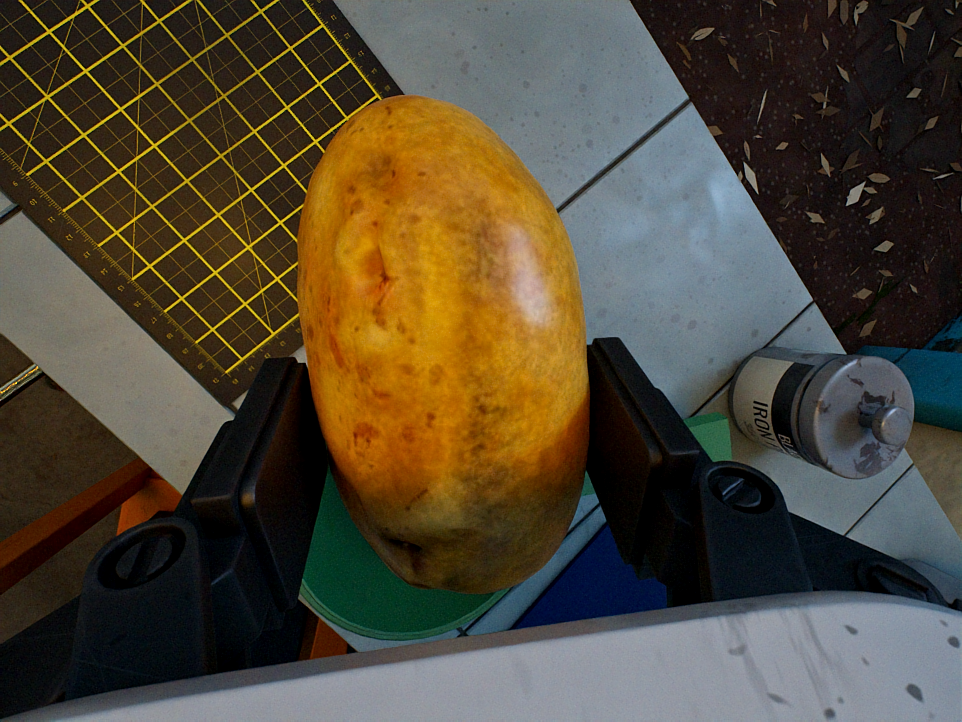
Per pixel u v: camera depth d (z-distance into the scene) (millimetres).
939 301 985
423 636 261
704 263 388
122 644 52
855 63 885
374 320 79
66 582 1004
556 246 88
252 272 310
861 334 943
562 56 346
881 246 934
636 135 364
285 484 83
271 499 76
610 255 369
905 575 65
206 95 294
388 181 81
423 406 80
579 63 349
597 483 107
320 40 306
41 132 277
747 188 854
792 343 416
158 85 288
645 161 368
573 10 344
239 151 301
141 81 286
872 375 329
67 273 288
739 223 392
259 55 299
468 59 331
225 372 311
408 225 77
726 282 395
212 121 296
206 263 303
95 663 50
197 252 301
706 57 811
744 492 74
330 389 88
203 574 61
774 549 64
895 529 464
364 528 98
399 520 89
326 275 84
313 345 91
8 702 52
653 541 84
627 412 86
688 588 79
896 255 946
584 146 356
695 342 393
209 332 307
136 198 291
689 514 75
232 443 76
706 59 812
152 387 304
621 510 93
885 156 921
